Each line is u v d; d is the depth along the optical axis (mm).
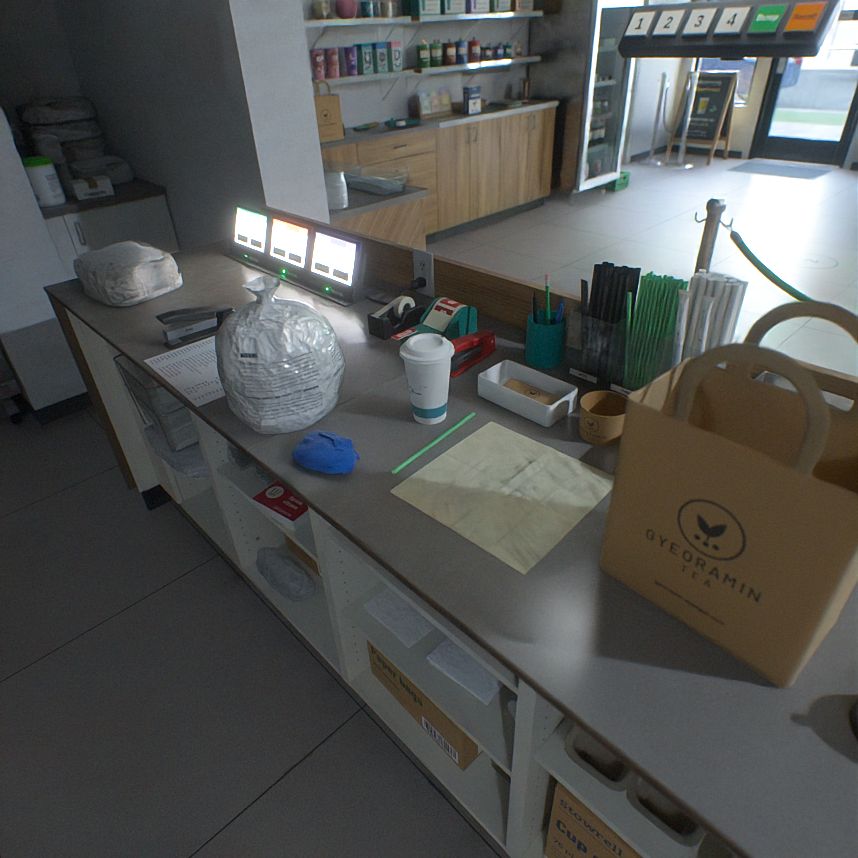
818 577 546
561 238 4890
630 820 883
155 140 2786
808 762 566
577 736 950
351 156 4025
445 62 4560
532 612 723
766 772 560
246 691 1644
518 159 5192
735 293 919
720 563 625
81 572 2040
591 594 742
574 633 696
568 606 728
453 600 743
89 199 2754
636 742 589
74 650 1779
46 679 1702
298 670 1691
